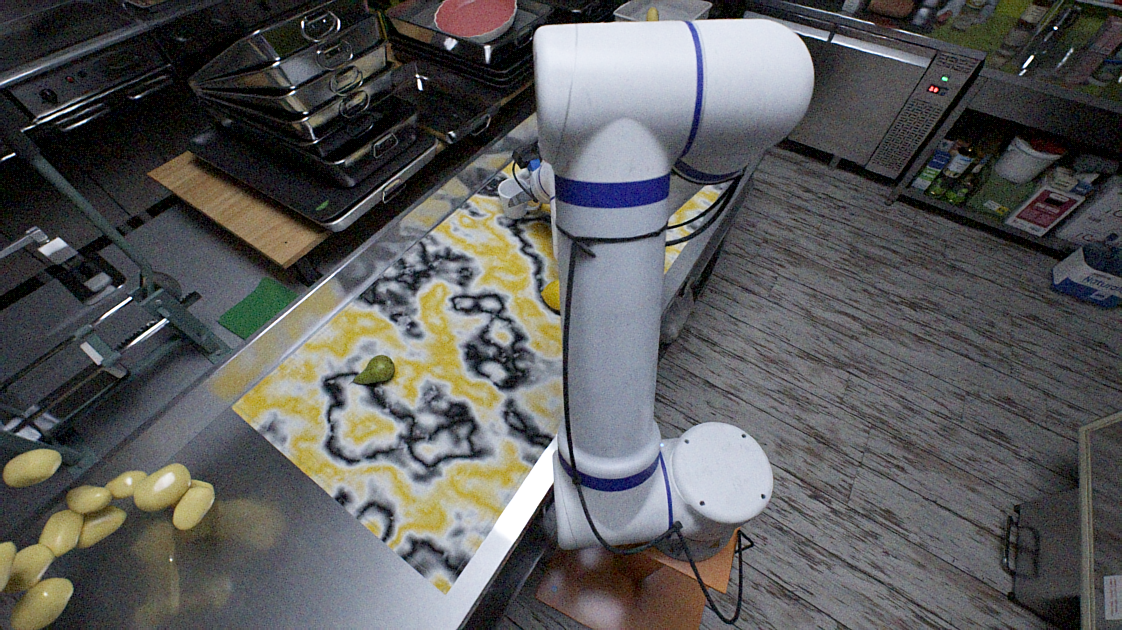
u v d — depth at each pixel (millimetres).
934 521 1617
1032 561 1448
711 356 2019
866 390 1923
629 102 417
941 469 1726
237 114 1095
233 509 852
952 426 1828
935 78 2136
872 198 2647
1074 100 1865
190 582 780
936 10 2220
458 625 749
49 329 1088
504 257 1229
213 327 1094
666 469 708
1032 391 1920
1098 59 2010
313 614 755
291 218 1126
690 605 1459
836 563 1540
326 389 998
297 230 1102
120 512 785
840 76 2354
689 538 792
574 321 552
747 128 444
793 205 2605
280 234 1094
